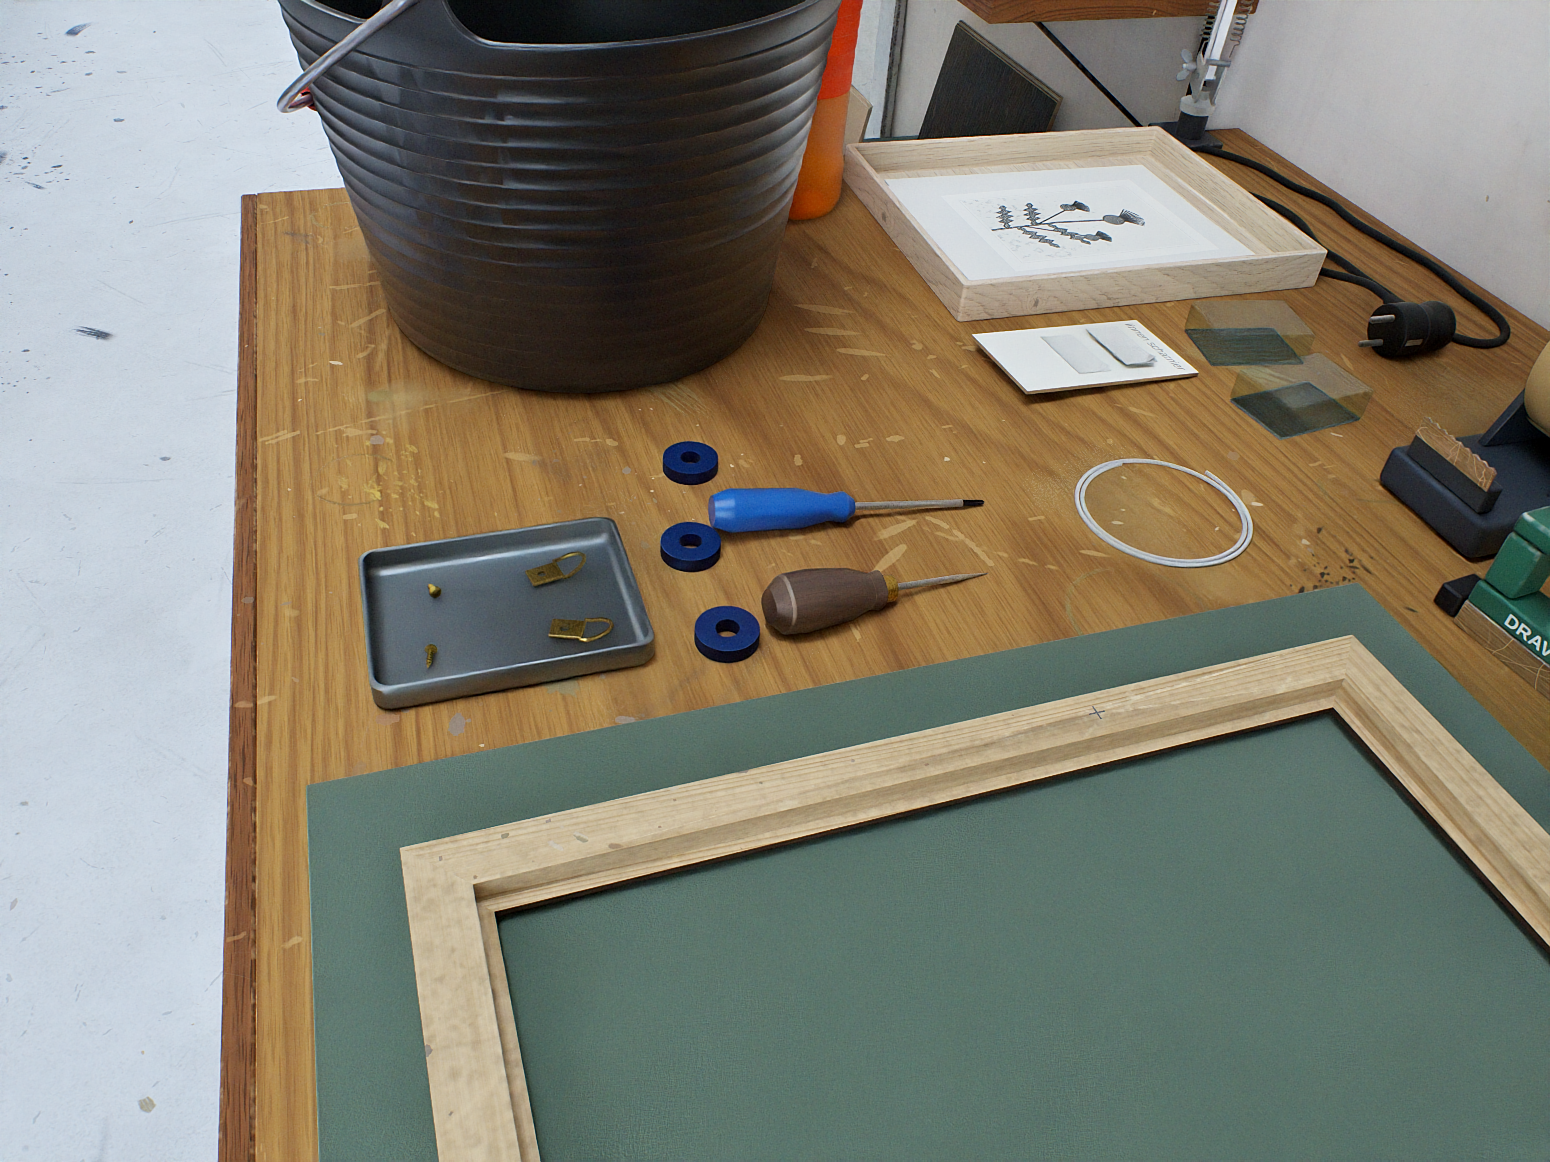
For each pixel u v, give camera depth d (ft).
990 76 5.217
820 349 2.659
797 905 1.565
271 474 2.199
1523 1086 1.440
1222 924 1.584
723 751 1.753
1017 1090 1.396
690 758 1.739
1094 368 2.613
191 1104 4.237
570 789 1.684
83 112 10.700
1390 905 1.624
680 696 1.848
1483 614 2.035
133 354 7.817
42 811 5.119
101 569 6.269
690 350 2.450
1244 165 3.630
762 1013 1.448
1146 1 3.597
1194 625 2.026
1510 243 3.024
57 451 6.997
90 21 12.468
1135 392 2.605
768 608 1.936
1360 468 2.437
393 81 1.963
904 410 2.494
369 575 1.986
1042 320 2.822
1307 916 1.602
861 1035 1.435
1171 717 1.771
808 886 1.588
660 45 1.907
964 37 5.411
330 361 2.497
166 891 4.867
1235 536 2.241
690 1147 1.324
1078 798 1.729
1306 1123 1.389
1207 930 1.576
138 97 11.038
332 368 2.477
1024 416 2.505
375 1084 1.355
